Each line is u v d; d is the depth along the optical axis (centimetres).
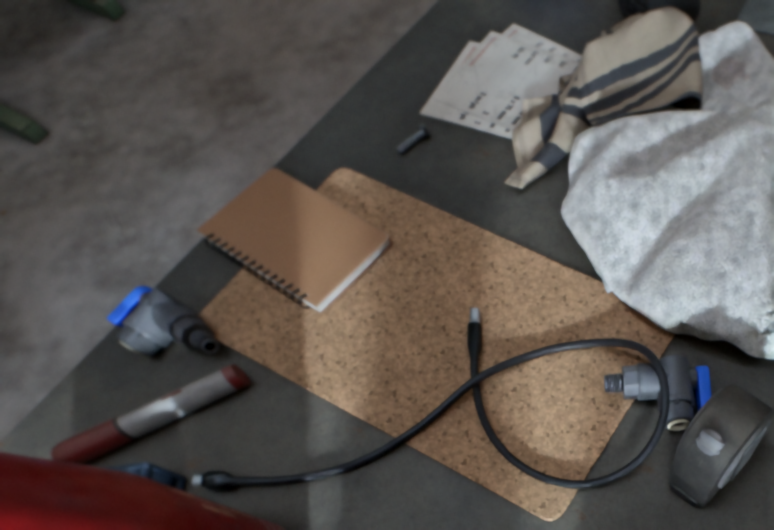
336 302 37.9
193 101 167.4
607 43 37.8
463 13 47.6
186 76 171.1
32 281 146.8
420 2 179.5
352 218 39.3
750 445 27.3
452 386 35.5
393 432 34.6
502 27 46.9
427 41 46.6
